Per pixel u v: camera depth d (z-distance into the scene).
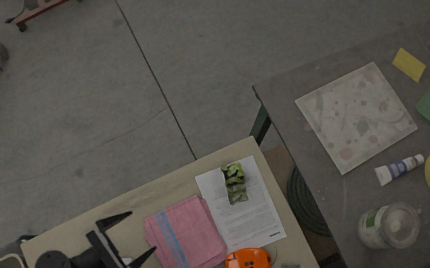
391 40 0.939
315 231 1.527
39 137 1.825
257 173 0.918
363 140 0.885
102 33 1.914
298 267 0.886
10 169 1.800
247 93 1.860
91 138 1.823
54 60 1.890
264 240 0.895
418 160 0.853
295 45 1.906
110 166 1.803
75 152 1.813
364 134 0.888
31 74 1.879
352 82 0.909
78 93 1.860
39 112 1.845
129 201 0.908
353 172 0.880
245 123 1.836
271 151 1.591
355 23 1.935
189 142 1.821
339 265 1.719
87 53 1.895
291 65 1.887
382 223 0.741
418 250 0.852
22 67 1.886
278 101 0.906
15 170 1.800
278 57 1.893
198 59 1.888
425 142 0.894
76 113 1.843
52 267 0.524
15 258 0.930
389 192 0.873
